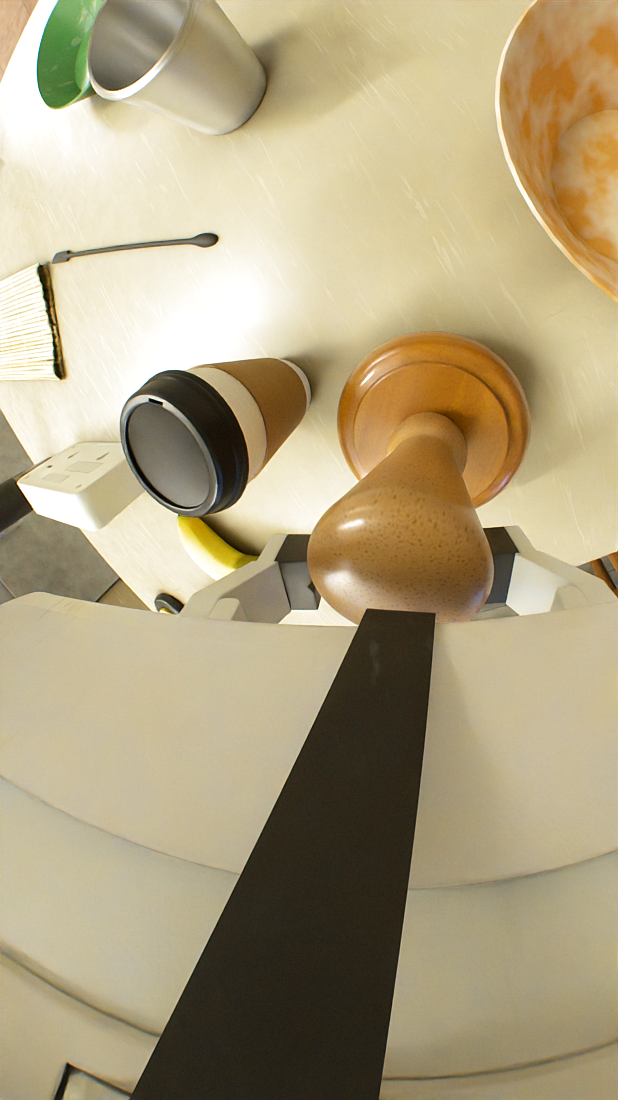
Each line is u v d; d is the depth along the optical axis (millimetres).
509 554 83
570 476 197
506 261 144
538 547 229
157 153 126
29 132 105
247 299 176
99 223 153
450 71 92
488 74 90
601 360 159
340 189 136
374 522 66
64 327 202
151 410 102
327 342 184
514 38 50
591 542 219
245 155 128
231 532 280
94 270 173
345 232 149
